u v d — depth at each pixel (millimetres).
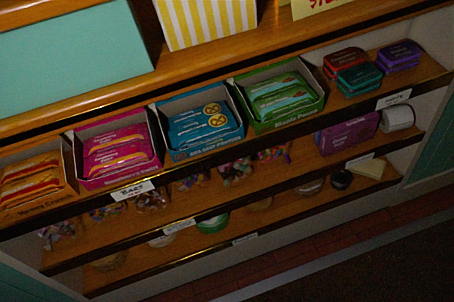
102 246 763
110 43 401
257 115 638
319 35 469
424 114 804
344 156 821
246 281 1155
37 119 427
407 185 1064
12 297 808
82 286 906
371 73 658
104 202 623
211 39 472
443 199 1237
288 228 997
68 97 436
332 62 694
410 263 1117
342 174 982
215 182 827
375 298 1067
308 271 1145
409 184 1065
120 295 971
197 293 1154
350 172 1020
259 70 675
